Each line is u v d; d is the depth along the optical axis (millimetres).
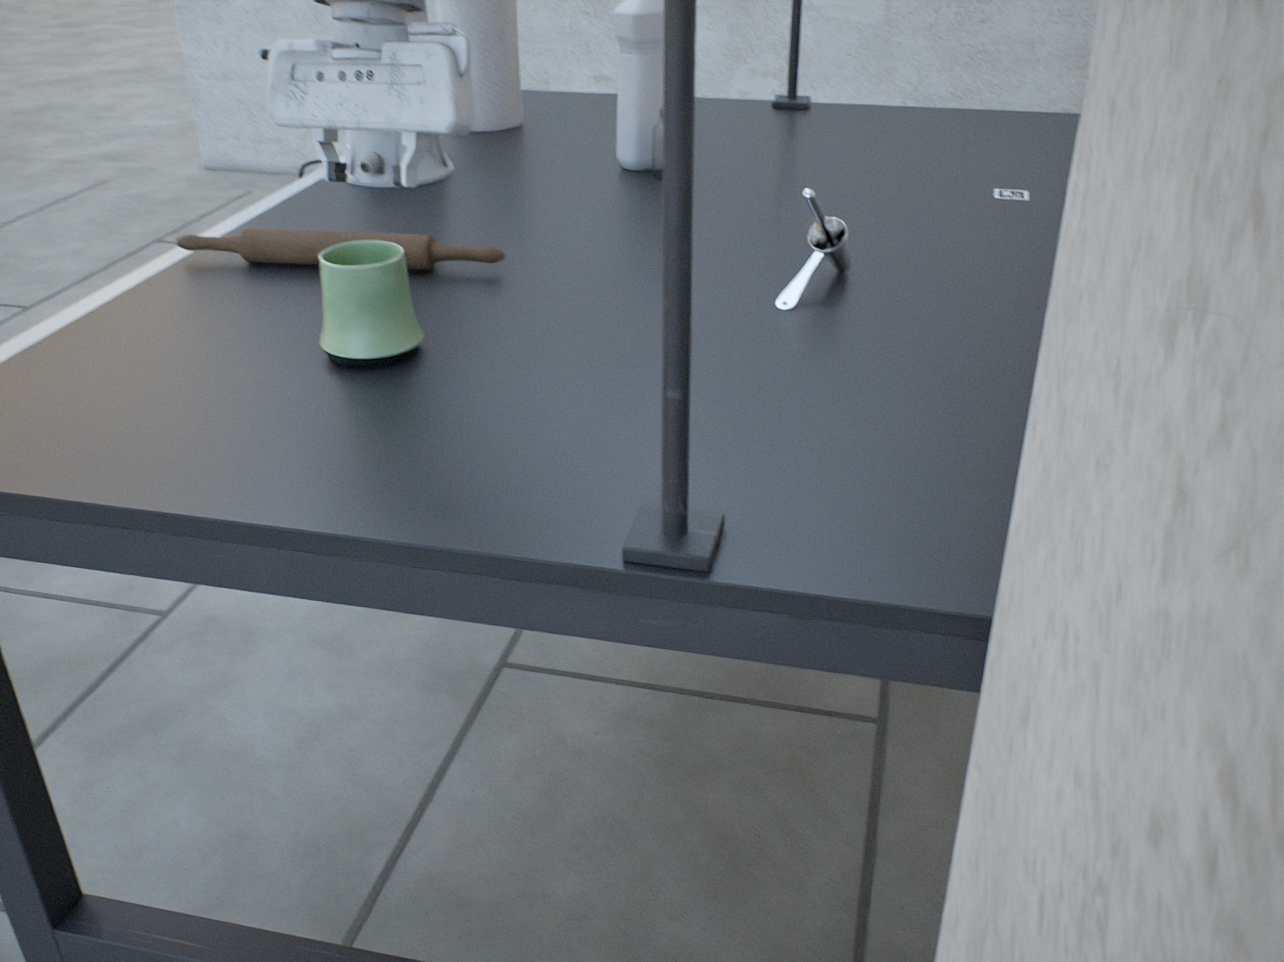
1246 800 87
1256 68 107
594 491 882
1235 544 97
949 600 758
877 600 758
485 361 1093
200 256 1358
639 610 814
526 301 1227
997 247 1372
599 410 1002
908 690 1831
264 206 1542
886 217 1477
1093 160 207
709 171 1671
